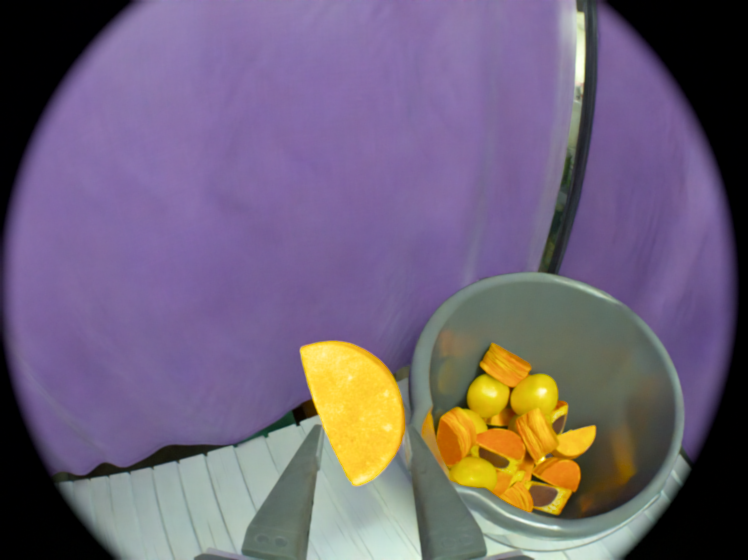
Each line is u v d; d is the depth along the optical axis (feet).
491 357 1.421
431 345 1.098
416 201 1.373
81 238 0.785
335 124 1.021
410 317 1.776
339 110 0.995
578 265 1.962
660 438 0.754
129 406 1.258
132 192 0.781
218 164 0.916
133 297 0.962
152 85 0.647
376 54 0.907
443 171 1.335
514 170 1.516
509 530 0.622
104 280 0.899
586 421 1.368
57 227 0.716
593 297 1.283
